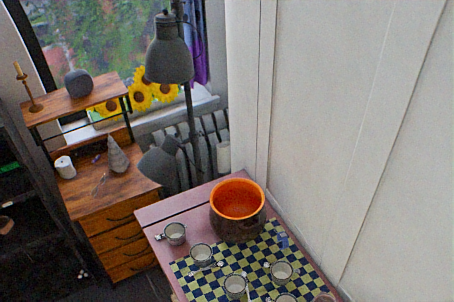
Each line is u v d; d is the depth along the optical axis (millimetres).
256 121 1302
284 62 1021
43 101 1489
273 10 948
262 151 1356
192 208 1473
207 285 1290
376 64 741
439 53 607
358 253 1086
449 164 689
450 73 606
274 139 1255
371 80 773
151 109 1908
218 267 1327
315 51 888
